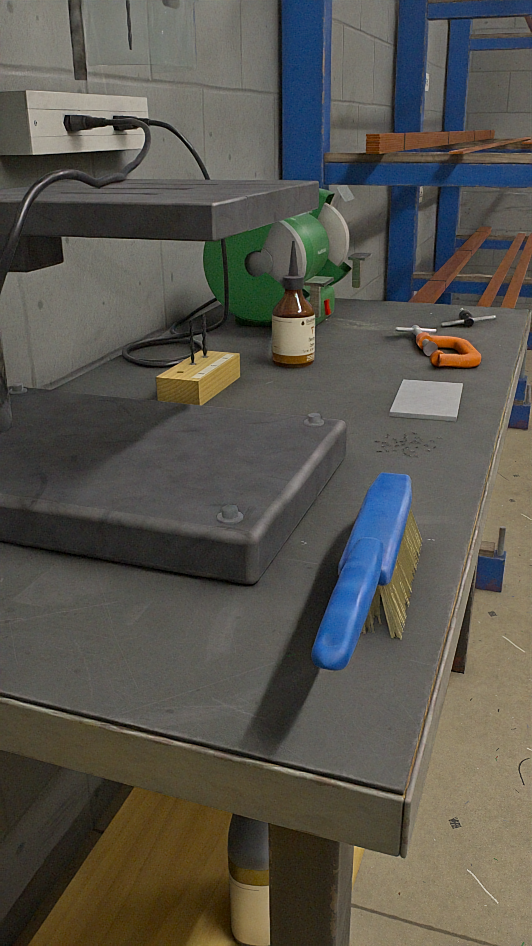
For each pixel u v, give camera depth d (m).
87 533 0.648
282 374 1.149
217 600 0.601
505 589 2.116
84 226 0.562
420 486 0.787
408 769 0.440
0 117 0.937
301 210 0.701
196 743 0.464
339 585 0.482
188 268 1.492
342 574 0.499
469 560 0.657
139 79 1.242
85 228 0.562
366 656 0.535
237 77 1.594
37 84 1.010
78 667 0.527
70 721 0.486
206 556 0.617
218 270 1.307
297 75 1.780
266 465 0.723
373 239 2.920
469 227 4.491
